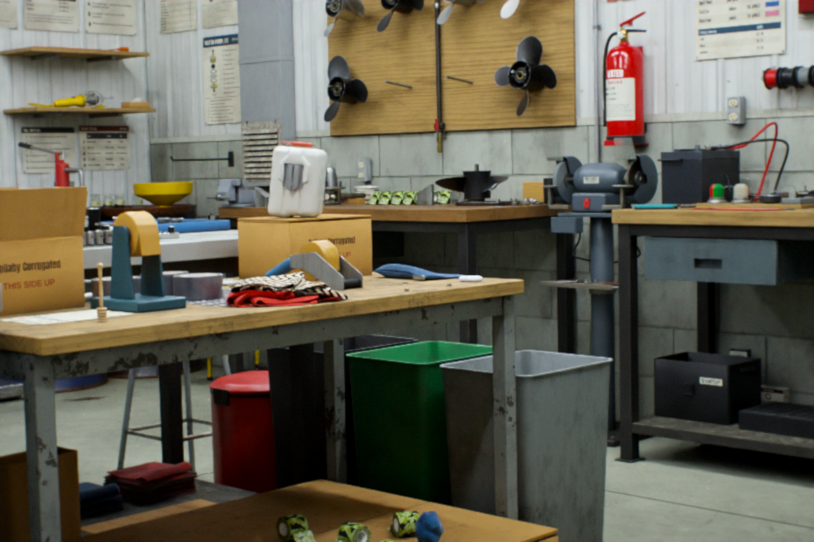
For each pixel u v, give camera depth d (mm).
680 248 4765
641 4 5506
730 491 4500
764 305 5216
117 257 2816
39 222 2809
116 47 7665
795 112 5070
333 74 6615
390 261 6578
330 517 3371
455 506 3600
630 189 5212
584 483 3583
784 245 4555
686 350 5469
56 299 2857
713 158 5016
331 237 3452
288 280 2990
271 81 6942
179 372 4252
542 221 5629
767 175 5169
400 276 3412
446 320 3170
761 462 4912
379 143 6577
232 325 2680
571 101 5746
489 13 6018
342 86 6531
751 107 5201
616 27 5597
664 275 4818
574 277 5827
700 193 4976
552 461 3479
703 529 4051
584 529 3598
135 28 7738
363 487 3837
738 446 4659
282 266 3297
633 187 5225
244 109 7103
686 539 3950
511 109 5971
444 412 3700
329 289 3044
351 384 3828
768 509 4262
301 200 3433
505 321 3314
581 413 3551
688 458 5004
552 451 3476
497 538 3150
